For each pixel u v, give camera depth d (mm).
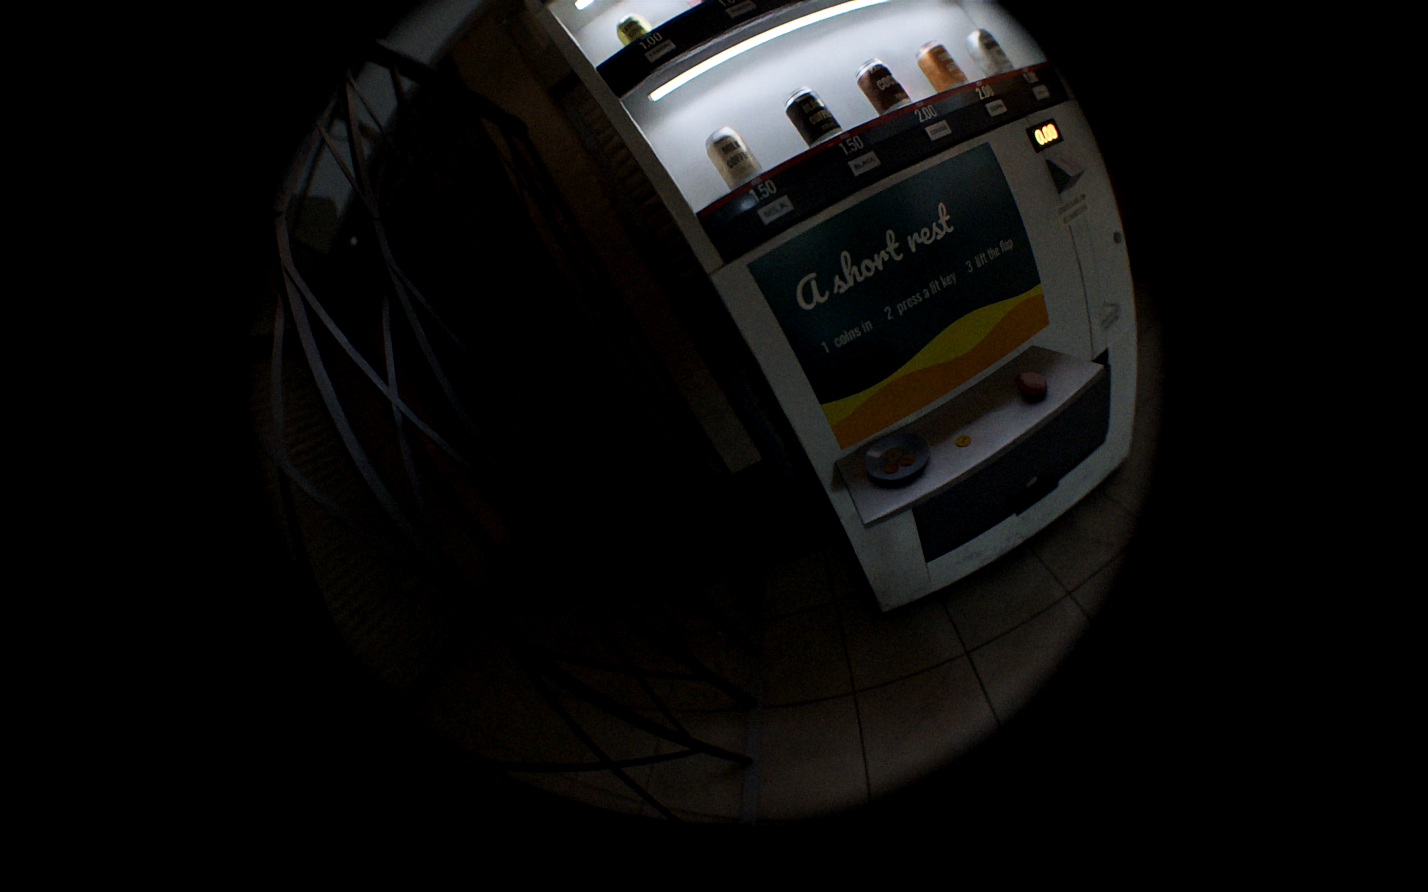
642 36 325
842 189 366
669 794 345
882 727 346
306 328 184
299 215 1026
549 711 690
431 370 351
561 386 1542
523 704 736
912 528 505
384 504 216
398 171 1246
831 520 1083
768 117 437
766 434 1420
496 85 933
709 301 1306
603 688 762
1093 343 334
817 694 505
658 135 473
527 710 703
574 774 424
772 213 388
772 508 1328
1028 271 339
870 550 534
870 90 345
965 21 273
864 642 578
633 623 447
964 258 360
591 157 1156
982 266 357
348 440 204
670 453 910
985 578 510
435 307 1549
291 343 1031
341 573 871
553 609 1357
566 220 1097
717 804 299
